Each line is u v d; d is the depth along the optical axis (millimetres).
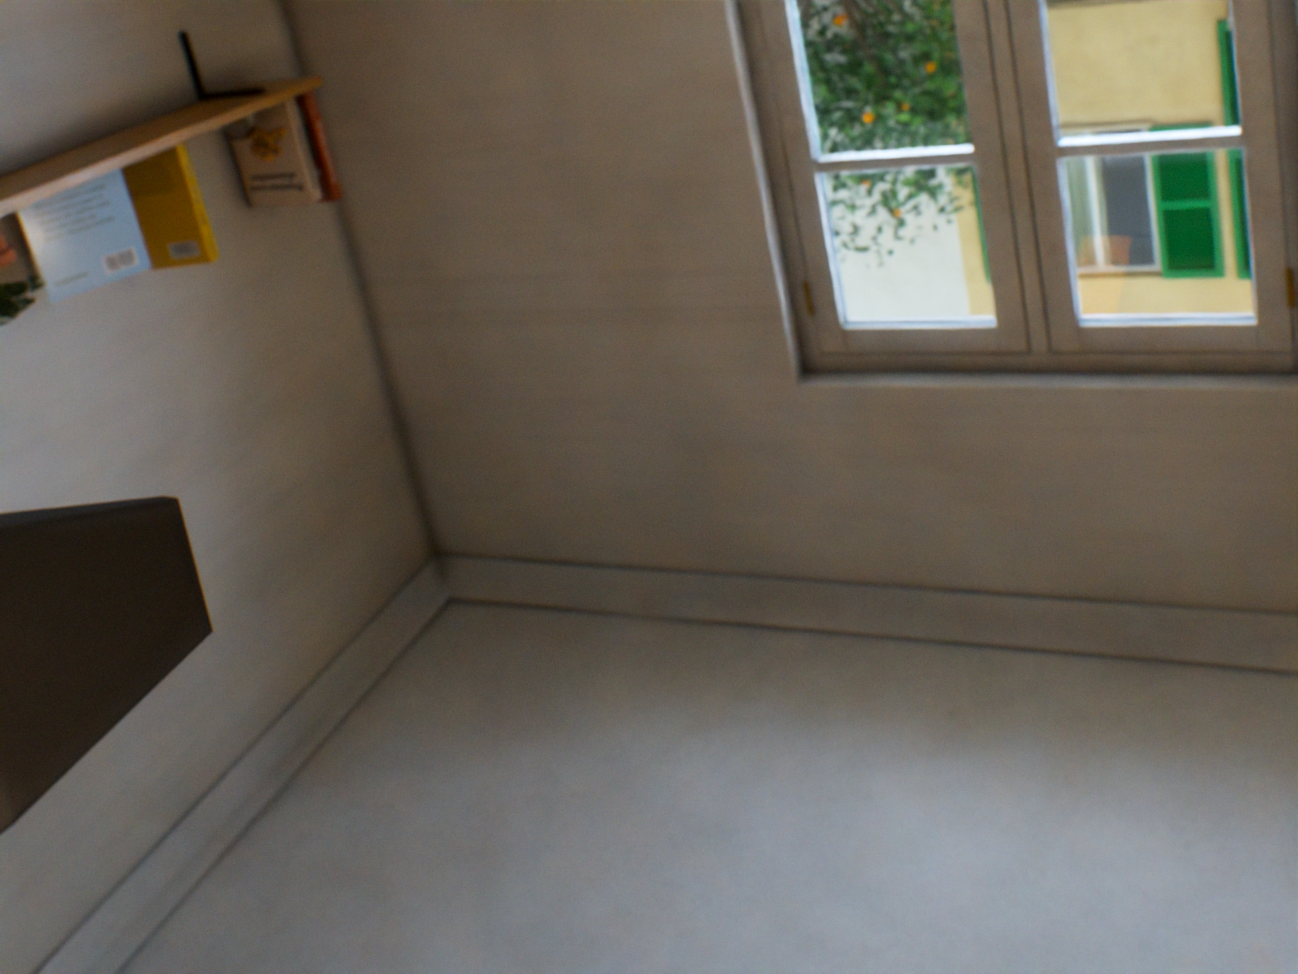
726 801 2291
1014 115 2343
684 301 2657
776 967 1948
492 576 3077
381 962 2088
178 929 2232
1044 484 2492
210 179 2563
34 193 1978
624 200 2633
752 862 2149
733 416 2703
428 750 2565
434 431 3021
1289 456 2299
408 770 2519
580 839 2266
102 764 2245
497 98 2667
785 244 2593
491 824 2340
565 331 2792
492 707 2658
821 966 1936
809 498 2699
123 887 2258
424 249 2861
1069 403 2420
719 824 2242
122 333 2344
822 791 2273
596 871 2190
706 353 2678
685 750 2435
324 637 2773
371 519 2939
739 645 2709
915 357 2568
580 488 2915
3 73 2159
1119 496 2443
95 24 2336
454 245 2827
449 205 2798
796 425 2654
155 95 2451
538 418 2895
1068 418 2430
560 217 2703
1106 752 2243
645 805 2317
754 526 2773
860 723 2421
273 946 2159
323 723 2689
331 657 2788
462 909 2163
